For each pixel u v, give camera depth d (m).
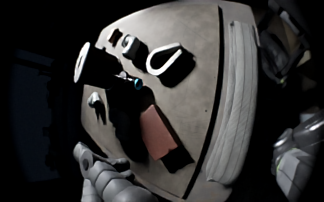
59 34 1.867
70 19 1.982
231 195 0.558
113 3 2.119
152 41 0.299
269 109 0.518
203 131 0.212
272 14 0.219
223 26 0.211
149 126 0.243
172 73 0.258
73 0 1.696
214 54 0.214
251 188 0.475
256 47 0.127
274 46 0.276
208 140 0.212
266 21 0.269
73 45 2.482
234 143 0.139
